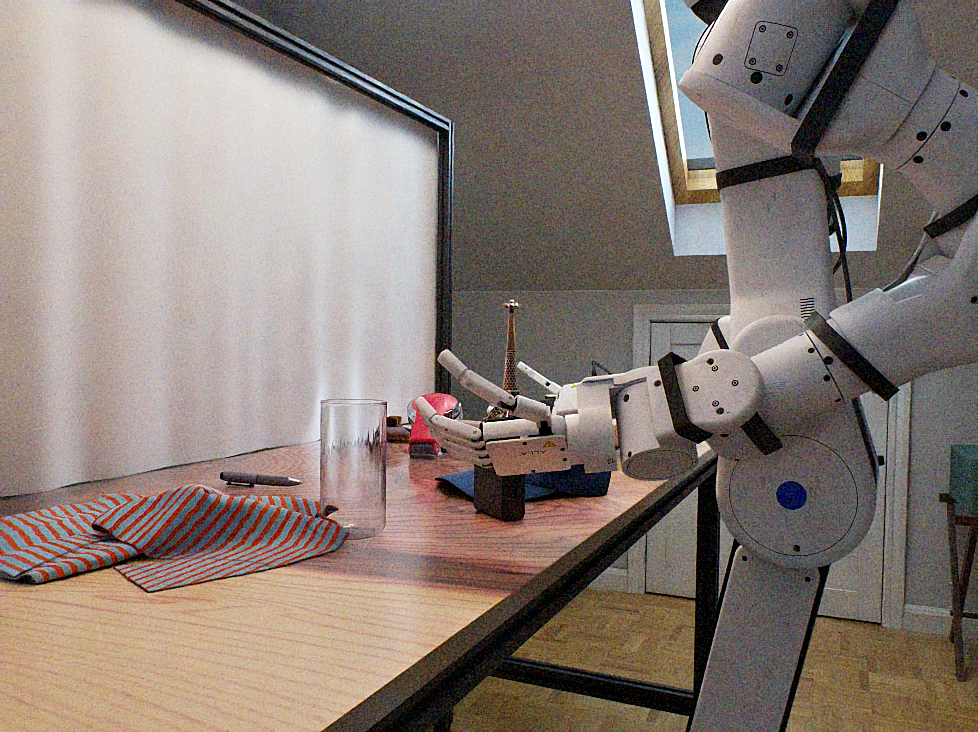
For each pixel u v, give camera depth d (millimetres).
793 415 767
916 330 712
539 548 826
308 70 1584
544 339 3380
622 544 1045
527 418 799
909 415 2851
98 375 1166
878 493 2912
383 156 1844
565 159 2802
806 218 882
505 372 1463
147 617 611
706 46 732
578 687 1915
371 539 853
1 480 1043
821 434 831
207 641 565
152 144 1243
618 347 3260
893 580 2889
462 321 3522
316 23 2629
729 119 761
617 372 3265
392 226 1879
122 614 617
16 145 1042
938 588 2845
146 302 1237
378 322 1848
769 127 701
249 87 1437
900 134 684
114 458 1188
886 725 2161
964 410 2799
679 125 2770
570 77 2542
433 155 2054
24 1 1045
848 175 2743
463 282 3468
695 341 3144
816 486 835
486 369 3485
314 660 535
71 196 1122
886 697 2331
